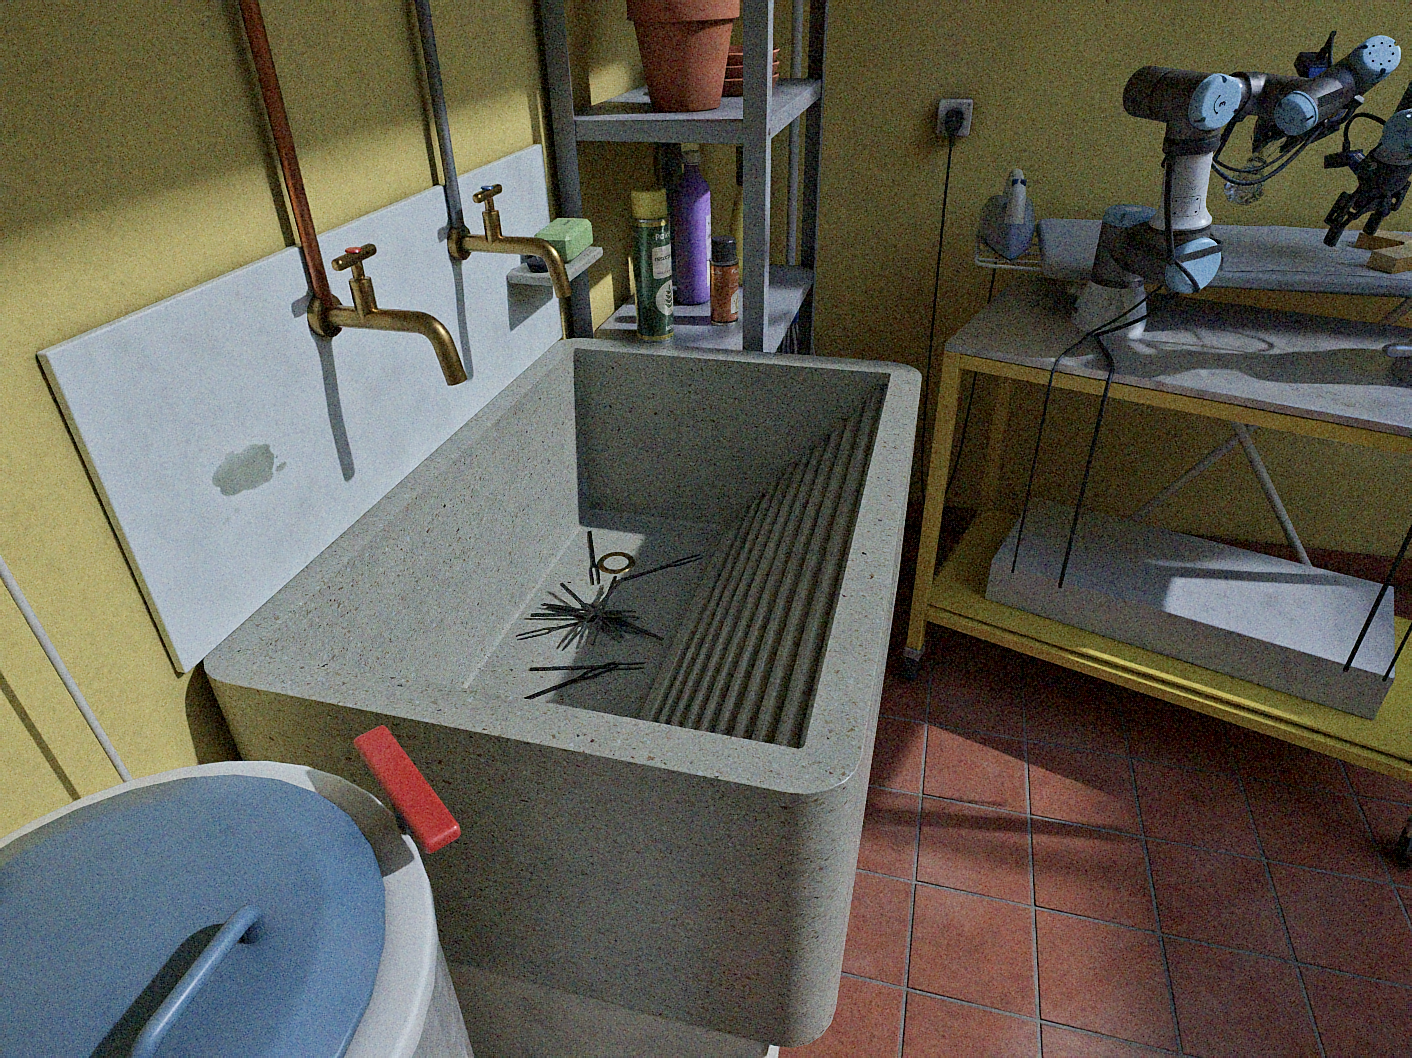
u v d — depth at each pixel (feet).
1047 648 5.852
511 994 3.071
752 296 4.618
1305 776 5.746
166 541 2.463
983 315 5.610
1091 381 4.888
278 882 1.746
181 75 2.374
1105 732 6.112
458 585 3.852
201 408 2.525
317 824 1.884
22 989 1.567
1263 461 7.203
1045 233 6.188
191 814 1.895
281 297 2.776
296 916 1.683
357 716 2.476
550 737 2.343
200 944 1.634
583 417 4.949
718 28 4.316
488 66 3.866
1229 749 5.963
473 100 3.783
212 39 2.456
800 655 2.819
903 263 7.146
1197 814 5.515
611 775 2.317
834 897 2.443
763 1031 2.765
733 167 7.109
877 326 7.469
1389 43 4.383
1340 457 7.028
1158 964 4.706
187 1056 1.468
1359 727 5.126
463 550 3.857
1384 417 4.267
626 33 5.334
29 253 2.040
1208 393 4.590
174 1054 1.471
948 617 6.153
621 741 2.325
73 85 2.092
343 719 2.501
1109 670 5.659
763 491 4.887
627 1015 2.935
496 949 2.938
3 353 2.011
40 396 2.106
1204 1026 4.429
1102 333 5.118
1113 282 5.170
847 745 2.294
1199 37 5.885
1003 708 6.331
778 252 7.367
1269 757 5.887
